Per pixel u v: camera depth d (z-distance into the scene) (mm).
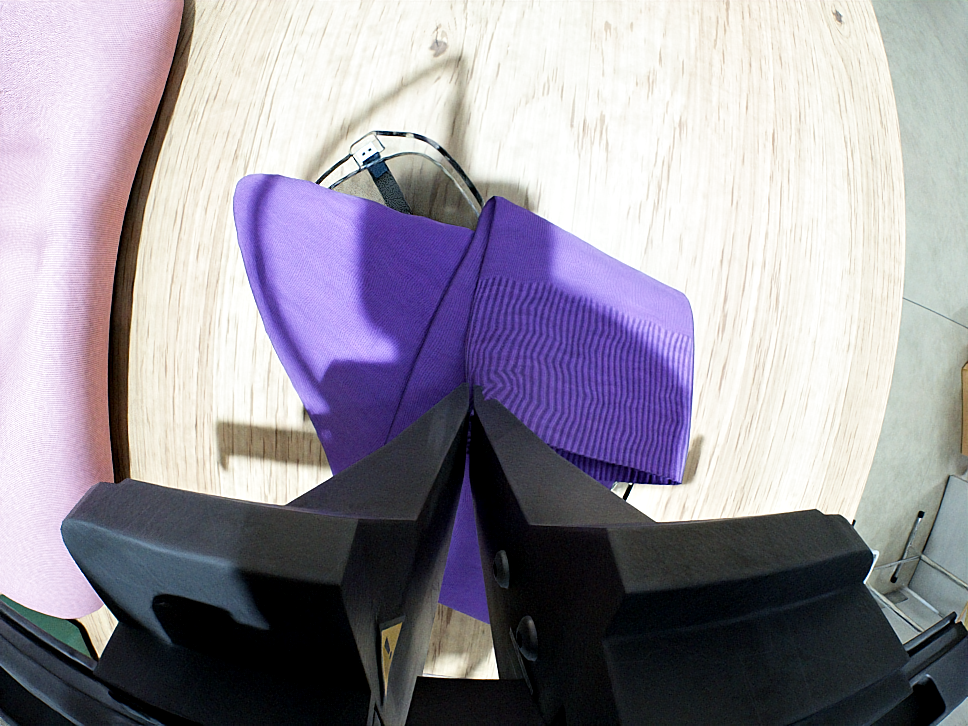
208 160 135
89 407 119
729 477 153
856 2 120
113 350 144
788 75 130
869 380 148
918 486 1071
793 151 135
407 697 53
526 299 113
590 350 116
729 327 145
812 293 143
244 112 132
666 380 121
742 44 129
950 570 921
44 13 60
